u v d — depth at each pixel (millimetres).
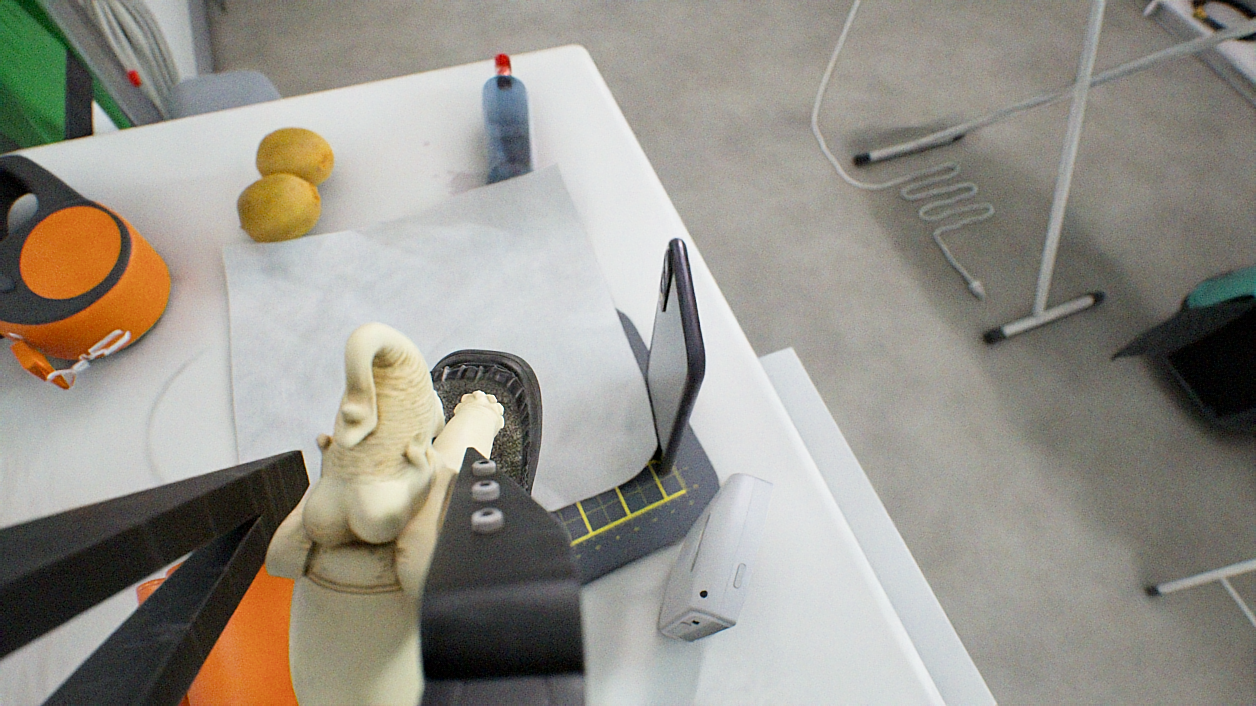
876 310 1516
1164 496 1345
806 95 1874
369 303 429
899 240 1629
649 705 329
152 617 106
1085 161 1840
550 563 79
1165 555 1281
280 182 419
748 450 402
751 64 1922
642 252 471
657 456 374
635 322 441
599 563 358
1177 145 1912
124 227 391
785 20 2046
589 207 487
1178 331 1338
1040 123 1906
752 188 1673
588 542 363
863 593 365
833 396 1394
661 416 345
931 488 1309
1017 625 1191
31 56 738
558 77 556
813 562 372
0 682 309
